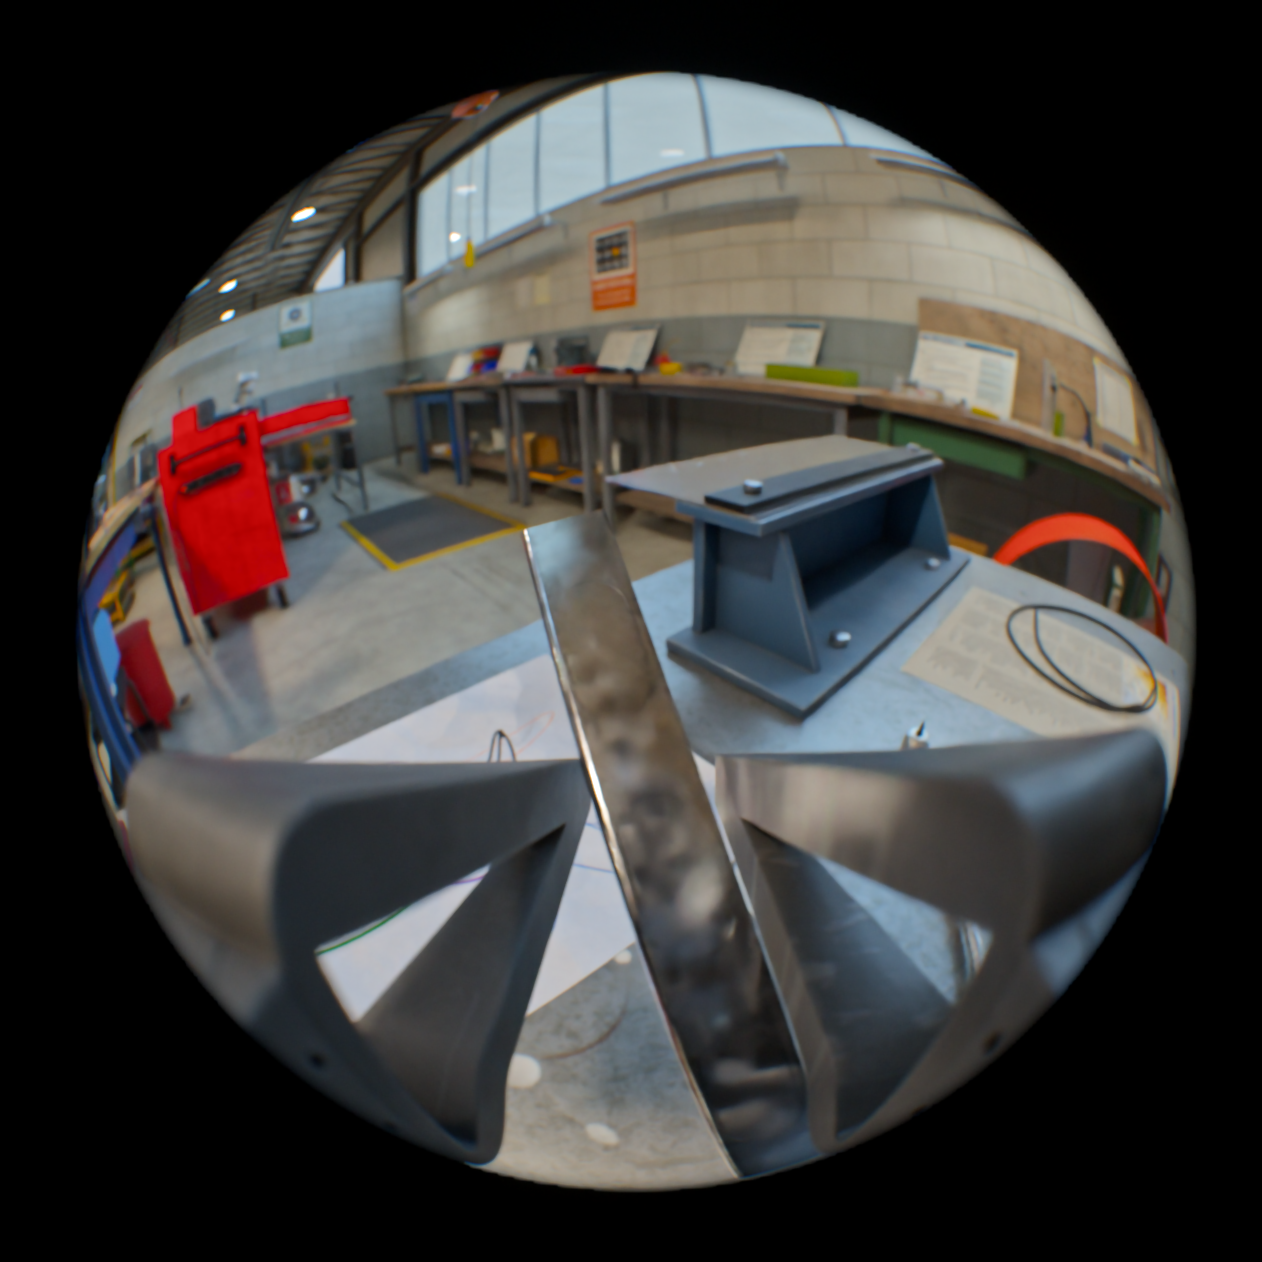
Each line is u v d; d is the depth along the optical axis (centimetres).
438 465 525.4
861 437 218.8
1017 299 132.0
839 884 6.2
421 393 436.6
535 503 364.7
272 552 216.7
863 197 157.3
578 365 313.5
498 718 32.2
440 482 449.4
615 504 291.1
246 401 339.2
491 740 30.3
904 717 30.6
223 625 221.1
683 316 264.4
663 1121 11.9
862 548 53.3
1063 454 109.8
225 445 179.8
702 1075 5.5
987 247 127.7
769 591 34.1
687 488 35.6
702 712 32.3
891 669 35.3
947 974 15.6
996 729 28.7
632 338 291.1
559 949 18.8
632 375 230.3
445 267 377.6
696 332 262.9
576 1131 11.5
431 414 550.7
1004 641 37.8
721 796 9.0
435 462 543.5
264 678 178.2
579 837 8.7
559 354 316.0
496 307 393.9
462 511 355.6
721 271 233.3
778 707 32.2
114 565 95.6
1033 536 100.8
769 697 32.4
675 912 6.7
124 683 108.6
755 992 6.1
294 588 256.2
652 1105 12.6
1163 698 27.4
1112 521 138.5
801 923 5.7
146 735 125.8
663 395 287.5
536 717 32.2
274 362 460.4
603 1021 16.0
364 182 523.5
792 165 170.5
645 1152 10.5
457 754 29.2
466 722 31.8
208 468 177.3
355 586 252.6
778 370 198.5
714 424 280.5
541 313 353.6
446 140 370.4
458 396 381.1
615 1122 11.9
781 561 32.5
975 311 148.5
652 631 41.1
